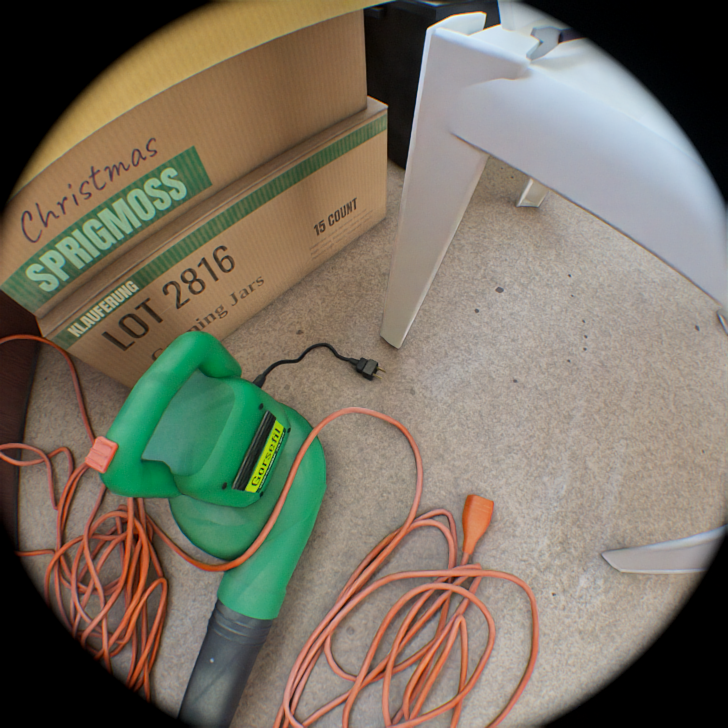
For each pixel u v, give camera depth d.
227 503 0.340
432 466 0.502
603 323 0.584
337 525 0.475
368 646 0.413
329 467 0.508
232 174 0.421
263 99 0.376
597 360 0.556
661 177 0.155
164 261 0.417
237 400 0.314
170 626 0.426
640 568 0.378
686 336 0.567
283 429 0.403
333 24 0.358
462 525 0.460
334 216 0.587
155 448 0.298
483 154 0.234
